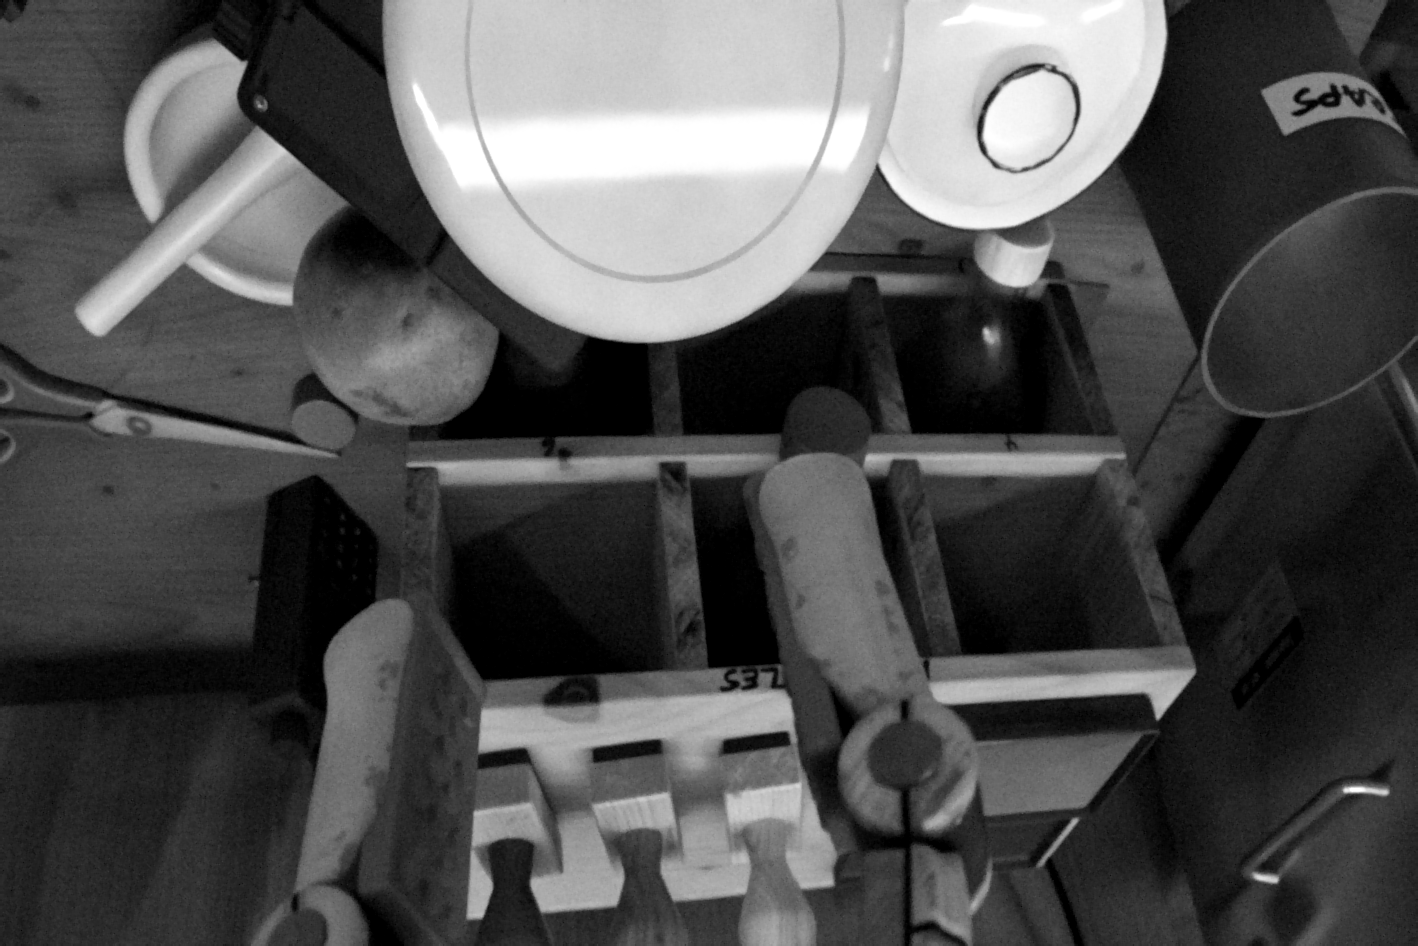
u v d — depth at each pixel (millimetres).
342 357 349
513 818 376
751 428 550
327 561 537
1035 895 721
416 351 351
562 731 376
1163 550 722
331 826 98
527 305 223
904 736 87
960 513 473
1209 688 640
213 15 351
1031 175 382
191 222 359
